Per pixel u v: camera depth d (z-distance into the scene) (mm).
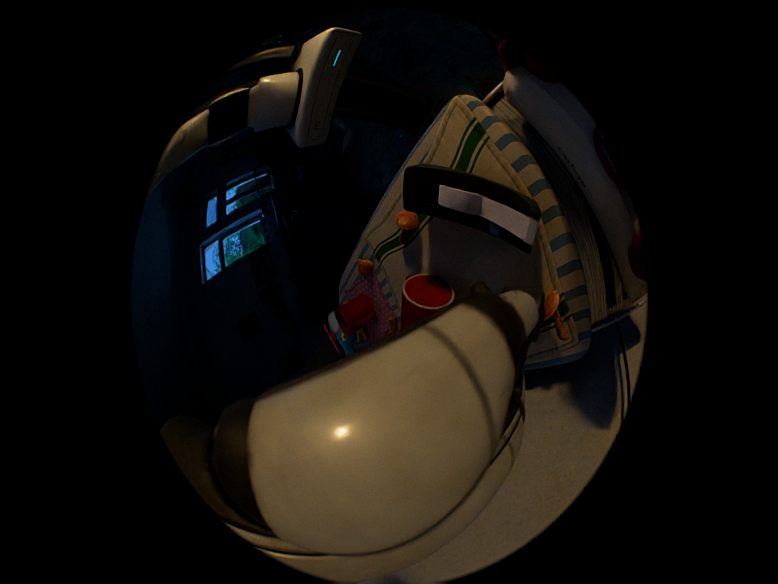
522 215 95
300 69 101
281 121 190
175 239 897
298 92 146
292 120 212
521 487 68
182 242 1137
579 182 51
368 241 380
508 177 124
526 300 51
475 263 208
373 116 481
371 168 1368
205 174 1453
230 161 1904
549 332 145
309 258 1656
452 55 273
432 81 402
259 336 1865
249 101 90
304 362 2106
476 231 189
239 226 2076
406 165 219
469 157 145
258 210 2227
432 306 217
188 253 1269
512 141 96
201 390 973
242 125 127
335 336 573
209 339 1373
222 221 1779
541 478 55
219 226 1736
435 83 403
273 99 123
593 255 74
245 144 2085
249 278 1958
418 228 260
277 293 2154
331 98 179
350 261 492
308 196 2582
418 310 220
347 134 1346
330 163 1816
